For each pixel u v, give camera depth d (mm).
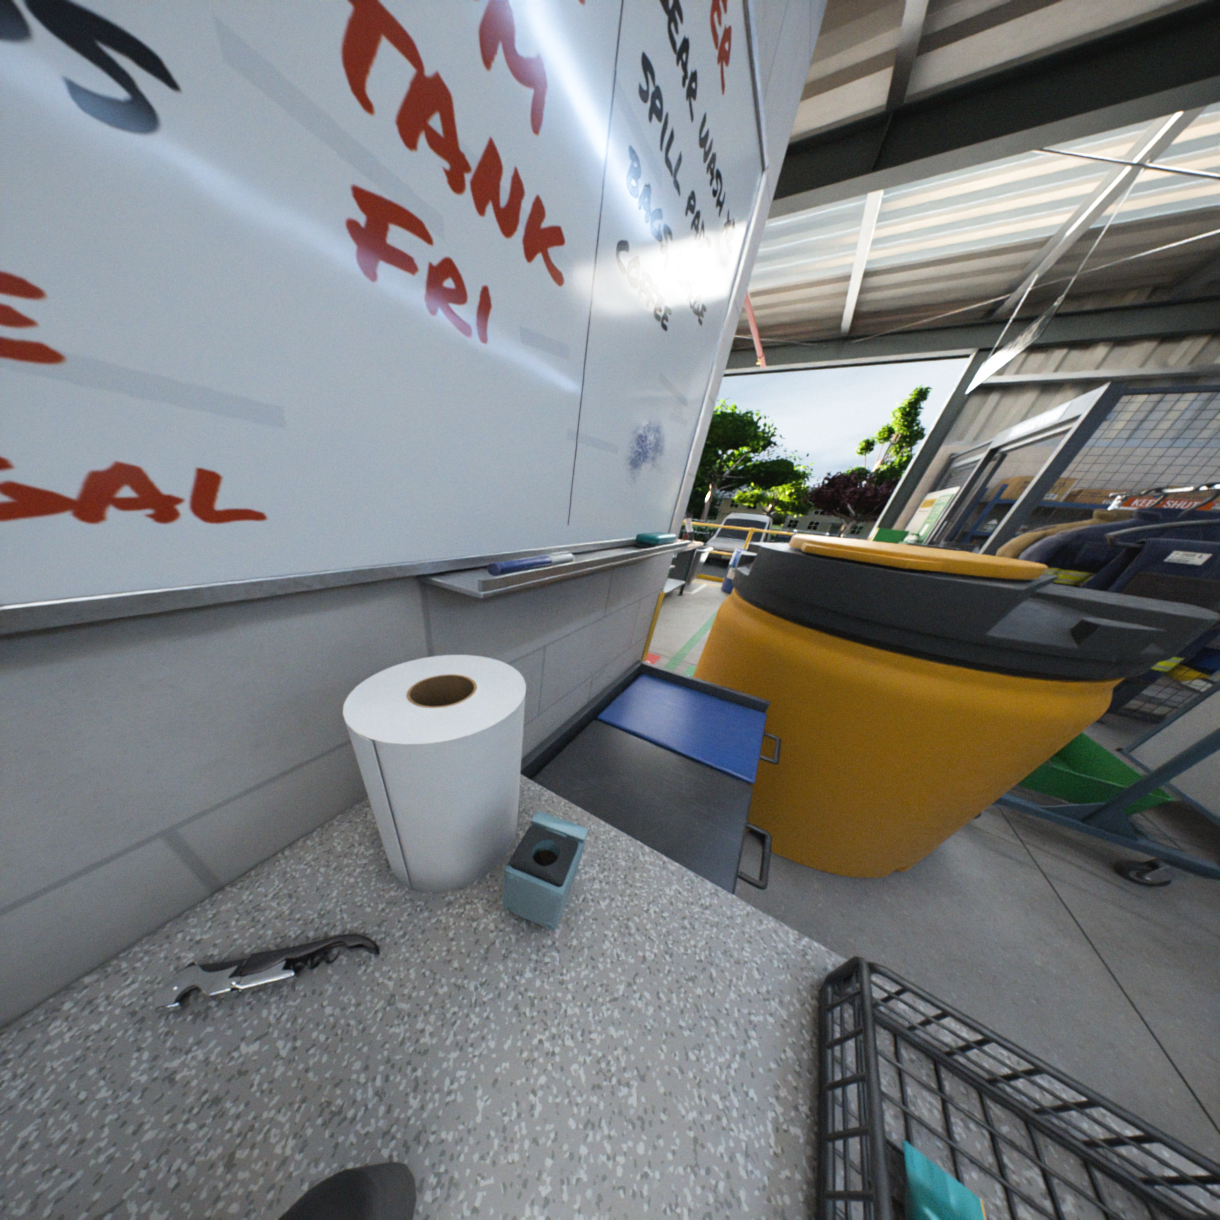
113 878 211
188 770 222
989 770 773
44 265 122
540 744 685
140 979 215
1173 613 616
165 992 205
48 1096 174
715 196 453
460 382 262
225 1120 172
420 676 254
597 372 390
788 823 1013
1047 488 1858
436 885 271
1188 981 856
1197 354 2676
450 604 354
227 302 158
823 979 246
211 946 233
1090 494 2878
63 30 110
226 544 188
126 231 132
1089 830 1101
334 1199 84
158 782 212
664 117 331
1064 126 1405
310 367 189
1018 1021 757
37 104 111
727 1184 167
